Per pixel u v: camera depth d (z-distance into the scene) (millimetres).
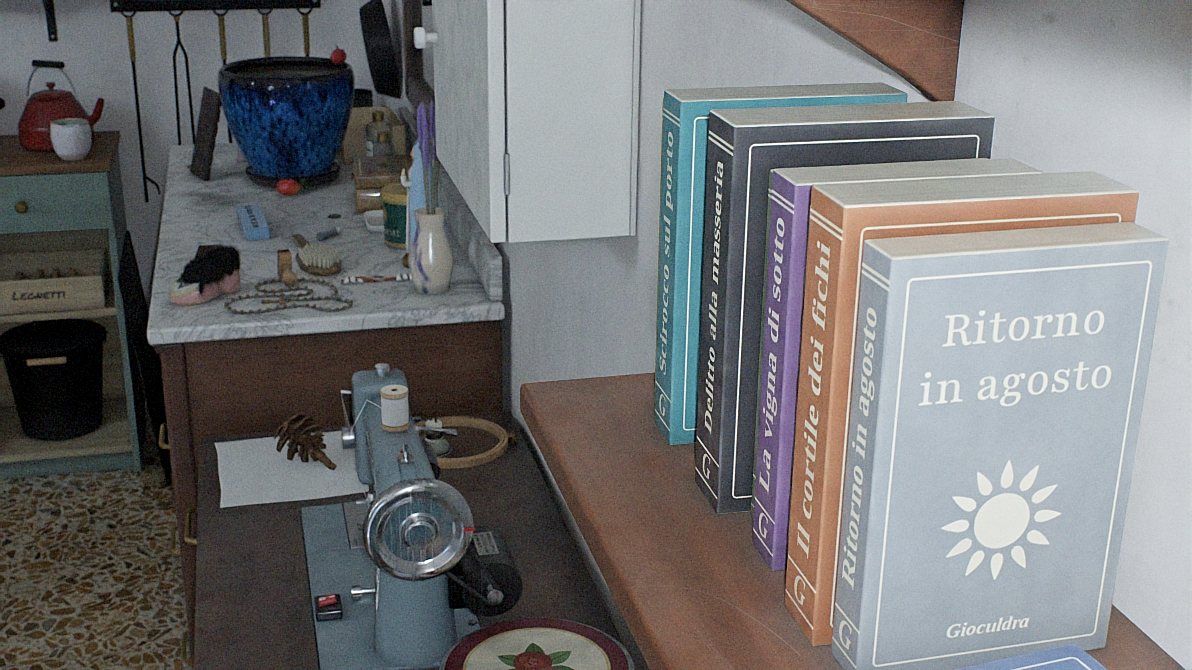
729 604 661
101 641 2944
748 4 1084
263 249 2401
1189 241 597
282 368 2114
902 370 553
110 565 3237
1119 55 635
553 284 1858
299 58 2875
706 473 756
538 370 2000
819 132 684
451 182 2559
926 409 562
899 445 565
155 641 2947
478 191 1453
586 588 1686
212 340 2061
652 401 885
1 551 3291
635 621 662
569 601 1658
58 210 3399
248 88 2660
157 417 3663
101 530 3391
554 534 1810
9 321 3499
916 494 575
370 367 2147
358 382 1707
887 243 553
